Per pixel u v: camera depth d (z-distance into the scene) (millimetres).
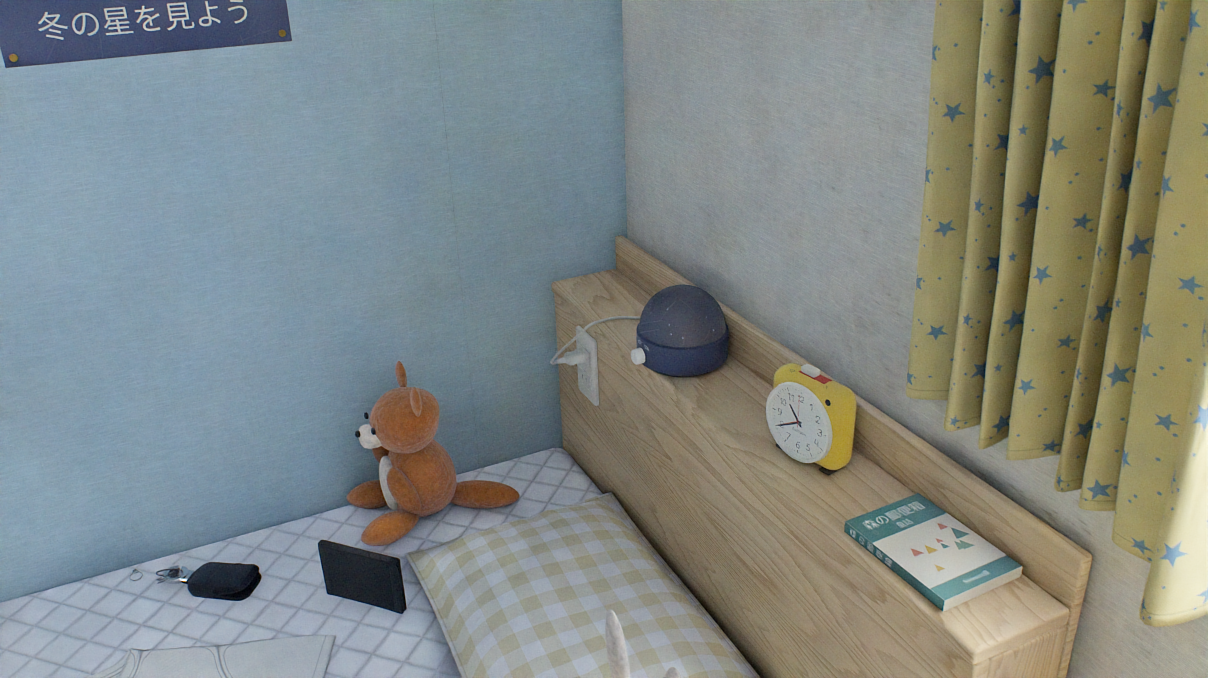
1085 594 1012
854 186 1202
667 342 1413
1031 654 990
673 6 1489
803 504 1163
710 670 1262
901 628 1049
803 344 1372
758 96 1341
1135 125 747
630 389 1557
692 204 1566
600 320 1602
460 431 1811
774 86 1304
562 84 1642
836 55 1179
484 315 1742
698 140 1507
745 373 1441
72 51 1326
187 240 1482
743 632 1385
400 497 1563
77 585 1537
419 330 1700
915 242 1126
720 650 1307
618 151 1733
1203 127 677
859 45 1140
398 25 1494
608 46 1651
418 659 1375
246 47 1416
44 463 1516
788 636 1272
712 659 1279
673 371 1425
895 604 1050
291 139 1491
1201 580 725
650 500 1580
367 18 1472
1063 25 761
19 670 1380
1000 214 894
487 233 1686
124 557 1628
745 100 1371
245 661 1376
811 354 1360
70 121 1357
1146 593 735
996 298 888
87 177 1392
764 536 1273
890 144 1129
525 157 1663
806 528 1177
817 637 1208
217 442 1621
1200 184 691
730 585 1390
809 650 1232
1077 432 866
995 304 891
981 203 882
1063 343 885
